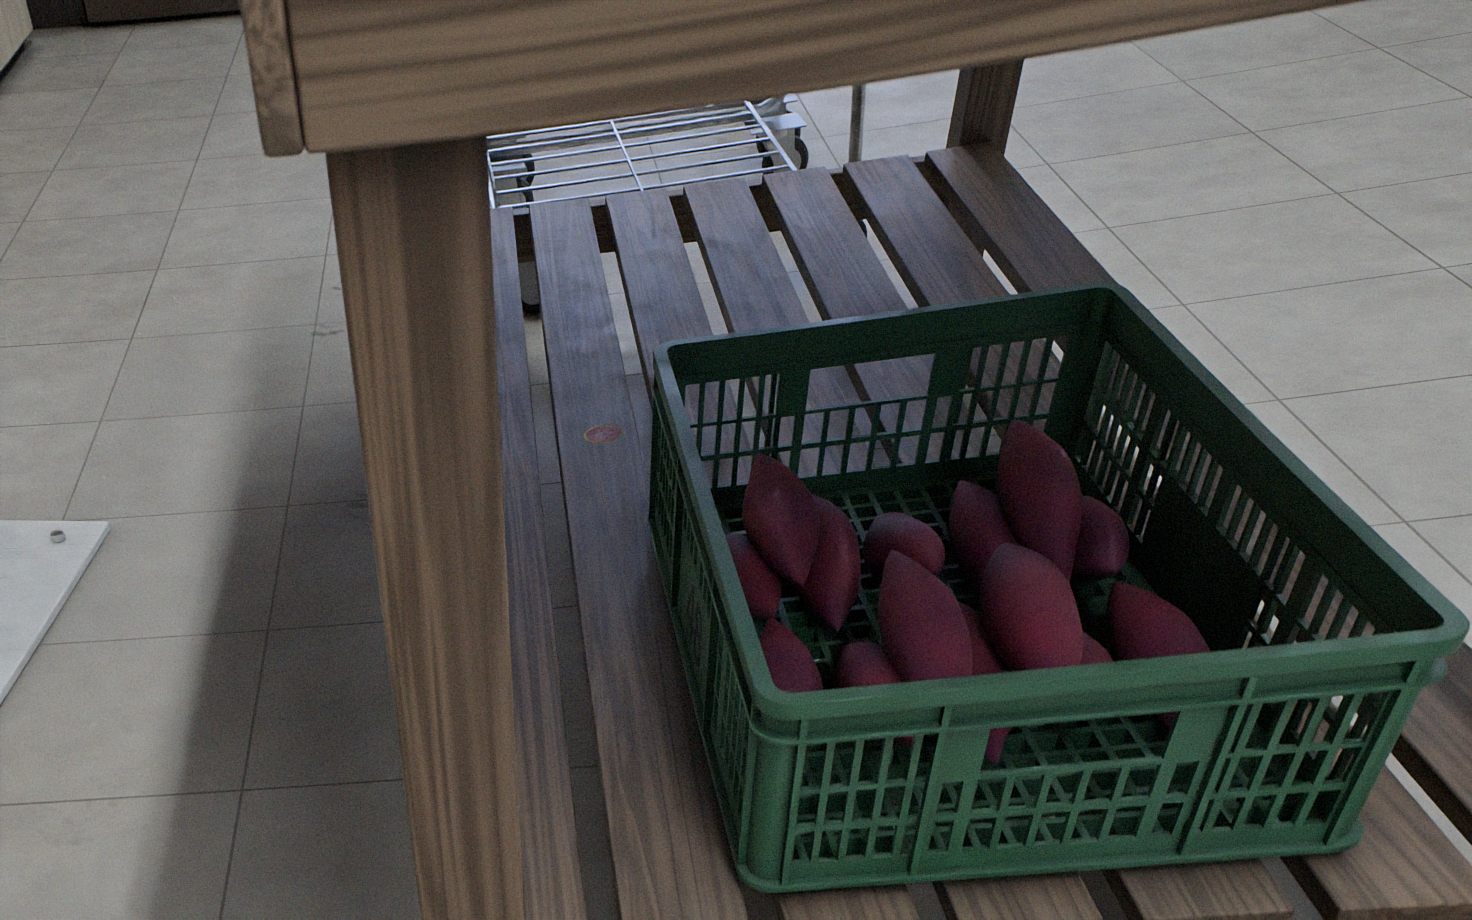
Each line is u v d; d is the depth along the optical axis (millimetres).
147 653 1599
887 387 1426
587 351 1572
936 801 855
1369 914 860
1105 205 2246
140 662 1586
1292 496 920
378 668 1534
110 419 2073
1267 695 802
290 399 2071
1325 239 2052
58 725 1508
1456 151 2210
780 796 852
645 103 497
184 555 1759
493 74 492
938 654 935
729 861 938
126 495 1893
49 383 2187
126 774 1431
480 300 559
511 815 735
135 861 1327
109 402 2118
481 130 503
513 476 1377
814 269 1663
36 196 2856
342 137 505
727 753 965
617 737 1052
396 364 576
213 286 2429
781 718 808
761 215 1807
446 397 585
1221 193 2218
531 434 1439
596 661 1129
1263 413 1726
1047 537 1056
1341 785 851
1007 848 881
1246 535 975
